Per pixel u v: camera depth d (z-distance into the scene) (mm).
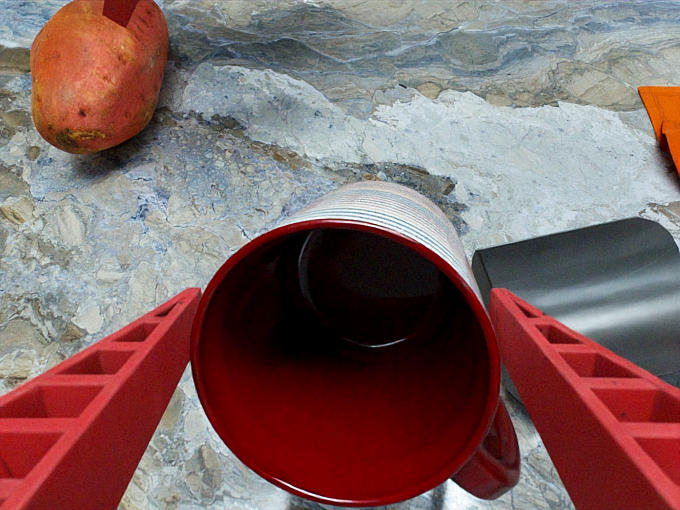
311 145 380
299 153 375
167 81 431
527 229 326
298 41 458
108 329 297
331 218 118
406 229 121
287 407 165
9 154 386
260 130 391
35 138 396
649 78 407
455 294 201
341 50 447
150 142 388
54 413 97
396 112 397
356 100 407
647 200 336
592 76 412
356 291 214
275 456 144
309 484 141
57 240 337
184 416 266
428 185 352
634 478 73
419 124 388
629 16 457
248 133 390
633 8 464
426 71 425
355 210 129
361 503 135
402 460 143
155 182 364
